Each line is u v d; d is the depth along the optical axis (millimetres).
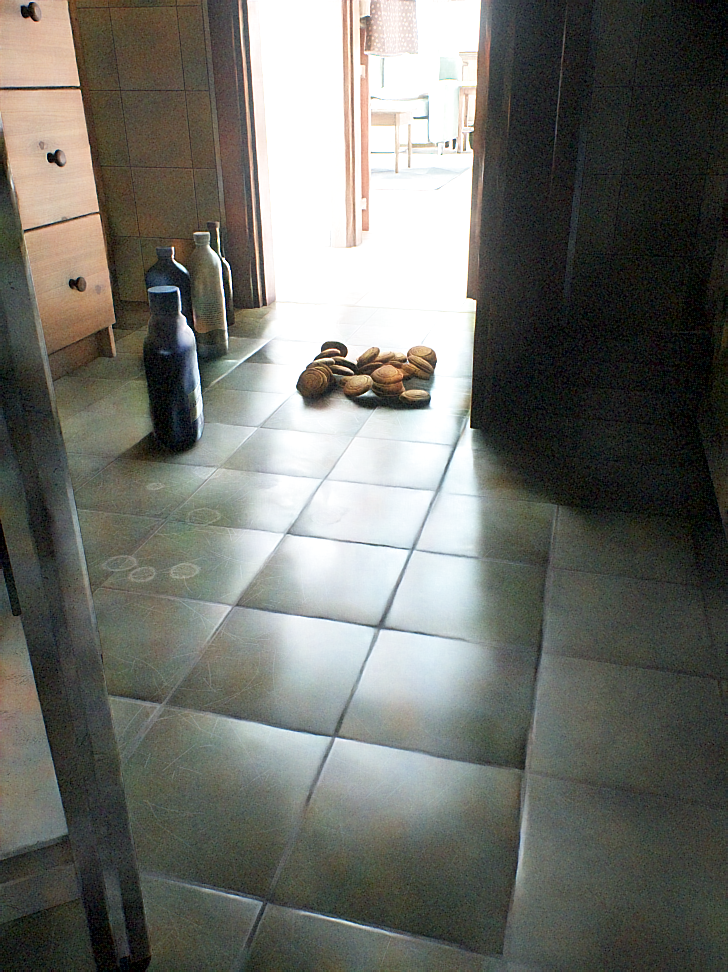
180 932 692
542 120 1840
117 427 1697
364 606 1111
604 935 686
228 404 1812
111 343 2106
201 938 687
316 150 3352
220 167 2417
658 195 2149
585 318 2326
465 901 714
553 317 2340
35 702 723
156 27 2292
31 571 487
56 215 1812
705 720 910
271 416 1746
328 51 3173
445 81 7317
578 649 1023
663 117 2073
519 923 696
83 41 2359
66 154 1826
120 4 2291
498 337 1586
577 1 2012
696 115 2054
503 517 1332
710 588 1144
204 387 1918
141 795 822
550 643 1034
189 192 2464
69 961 672
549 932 689
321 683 970
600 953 673
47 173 1770
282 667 997
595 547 1245
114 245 2600
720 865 746
